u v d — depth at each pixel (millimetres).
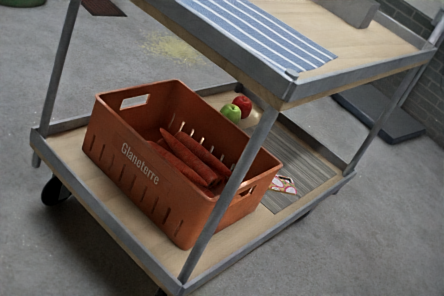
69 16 1034
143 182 1145
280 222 1292
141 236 1112
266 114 789
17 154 1480
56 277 1191
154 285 1296
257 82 775
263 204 1383
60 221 1342
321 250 1685
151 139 1416
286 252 1608
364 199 2069
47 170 1479
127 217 1143
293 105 790
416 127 2853
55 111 1728
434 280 1794
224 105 1647
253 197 1248
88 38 2268
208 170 1280
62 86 1870
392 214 2061
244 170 848
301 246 1661
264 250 1575
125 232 1060
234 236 1234
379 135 2641
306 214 1748
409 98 3041
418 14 2907
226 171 1313
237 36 898
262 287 1440
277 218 1359
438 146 2923
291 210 1414
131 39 2432
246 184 1129
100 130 1198
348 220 1896
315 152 1747
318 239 1728
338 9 1347
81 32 2291
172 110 1443
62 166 1150
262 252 1564
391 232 1946
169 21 854
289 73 746
